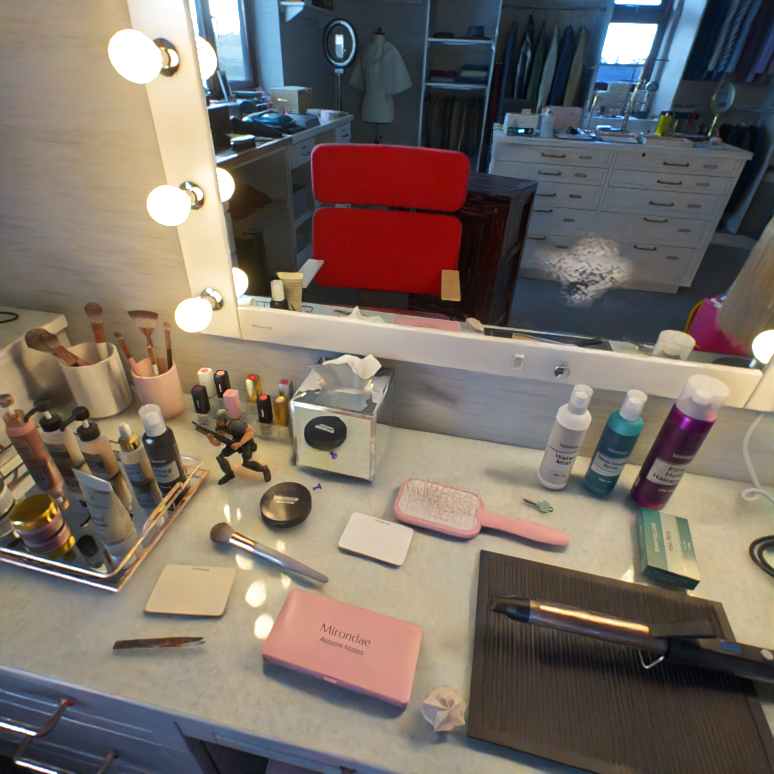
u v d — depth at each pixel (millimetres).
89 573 529
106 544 555
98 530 540
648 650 482
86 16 554
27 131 650
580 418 624
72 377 745
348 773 472
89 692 466
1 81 618
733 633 526
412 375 755
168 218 566
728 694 475
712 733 447
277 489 658
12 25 576
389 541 613
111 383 778
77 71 592
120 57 470
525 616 486
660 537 608
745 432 694
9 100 630
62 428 593
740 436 699
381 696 453
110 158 649
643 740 438
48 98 618
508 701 463
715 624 535
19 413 655
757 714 460
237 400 750
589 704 463
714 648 472
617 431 628
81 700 546
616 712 458
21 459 686
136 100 598
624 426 620
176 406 797
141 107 601
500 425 777
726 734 446
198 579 559
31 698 578
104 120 620
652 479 649
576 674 485
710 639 480
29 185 698
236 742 511
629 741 439
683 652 470
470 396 756
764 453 708
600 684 479
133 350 846
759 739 444
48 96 617
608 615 494
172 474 626
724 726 452
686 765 424
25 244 760
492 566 585
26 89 617
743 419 683
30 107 630
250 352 795
